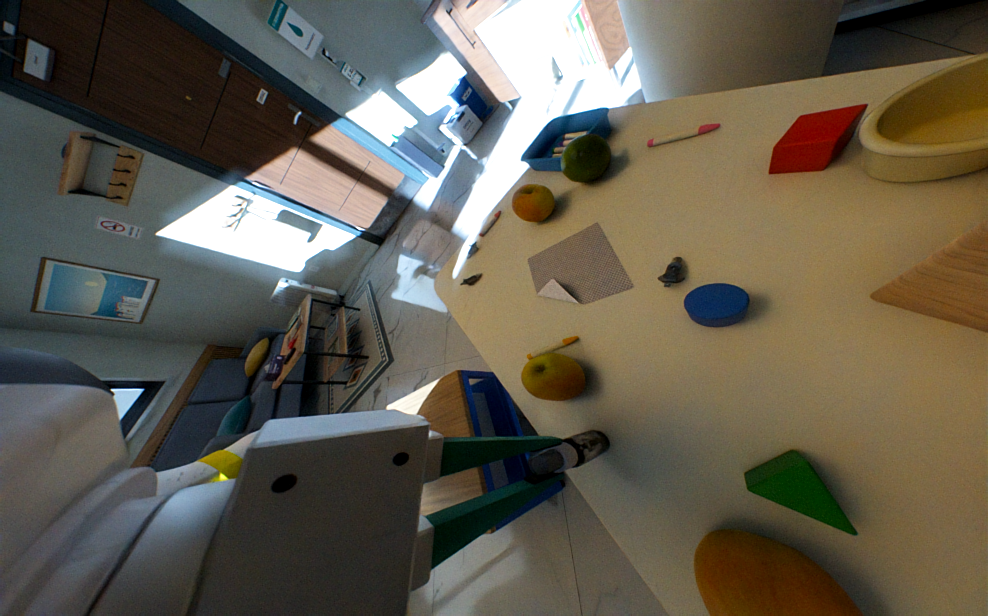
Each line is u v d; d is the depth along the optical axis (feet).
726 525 0.576
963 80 0.515
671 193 0.960
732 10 1.376
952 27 1.804
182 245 7.186
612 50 3.426
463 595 2.586
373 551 0.290
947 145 0.473
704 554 0.472
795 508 0.453
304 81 6.052
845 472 0.503
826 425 0.538
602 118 1.185
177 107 5.544
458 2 3.896
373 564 0.287
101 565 0.199
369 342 6.680
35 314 6.880
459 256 1.853
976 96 0.529
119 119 5.341
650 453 0.713
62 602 0.180
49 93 4.822
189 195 6.556
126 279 7.164
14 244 5.896
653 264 0.905
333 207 8.124
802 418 0.562
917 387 0.486
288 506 0.257
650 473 0.697
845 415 0.527
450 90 7.237
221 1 4.913
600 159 1.076
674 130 1.054
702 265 0.802
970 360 0.462
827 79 0.768
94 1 4.419
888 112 0.557
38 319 6.976
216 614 0.213
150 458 6.098
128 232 6.548
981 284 0.378
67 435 0.166
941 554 0.418
